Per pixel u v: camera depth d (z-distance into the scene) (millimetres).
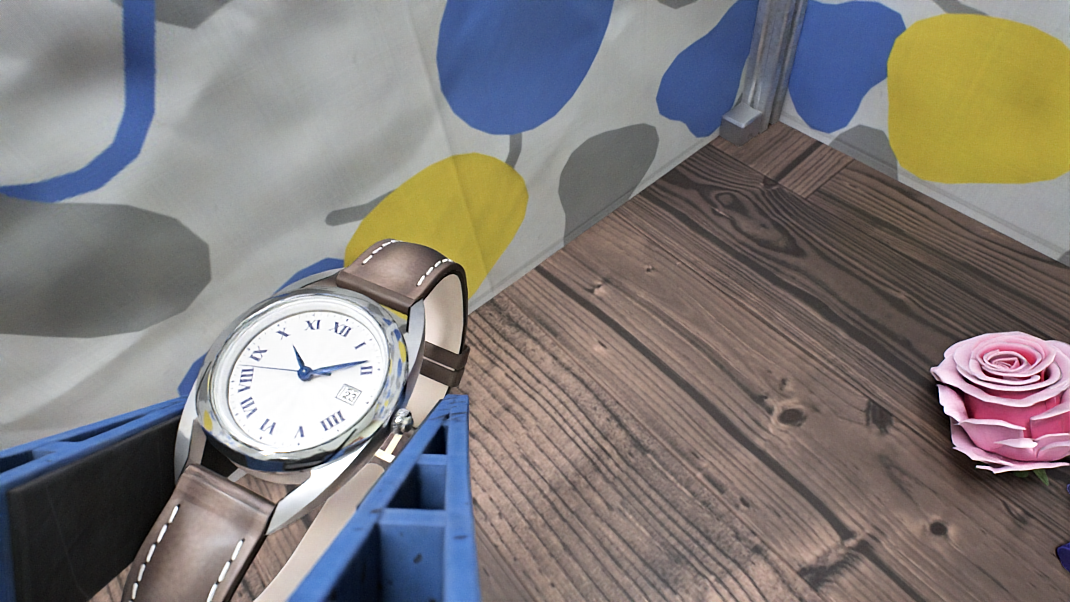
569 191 338
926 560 244
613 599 249
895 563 245
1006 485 257
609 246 362
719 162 394
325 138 223
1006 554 242
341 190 240
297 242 241
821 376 297
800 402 290
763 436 282
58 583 69
